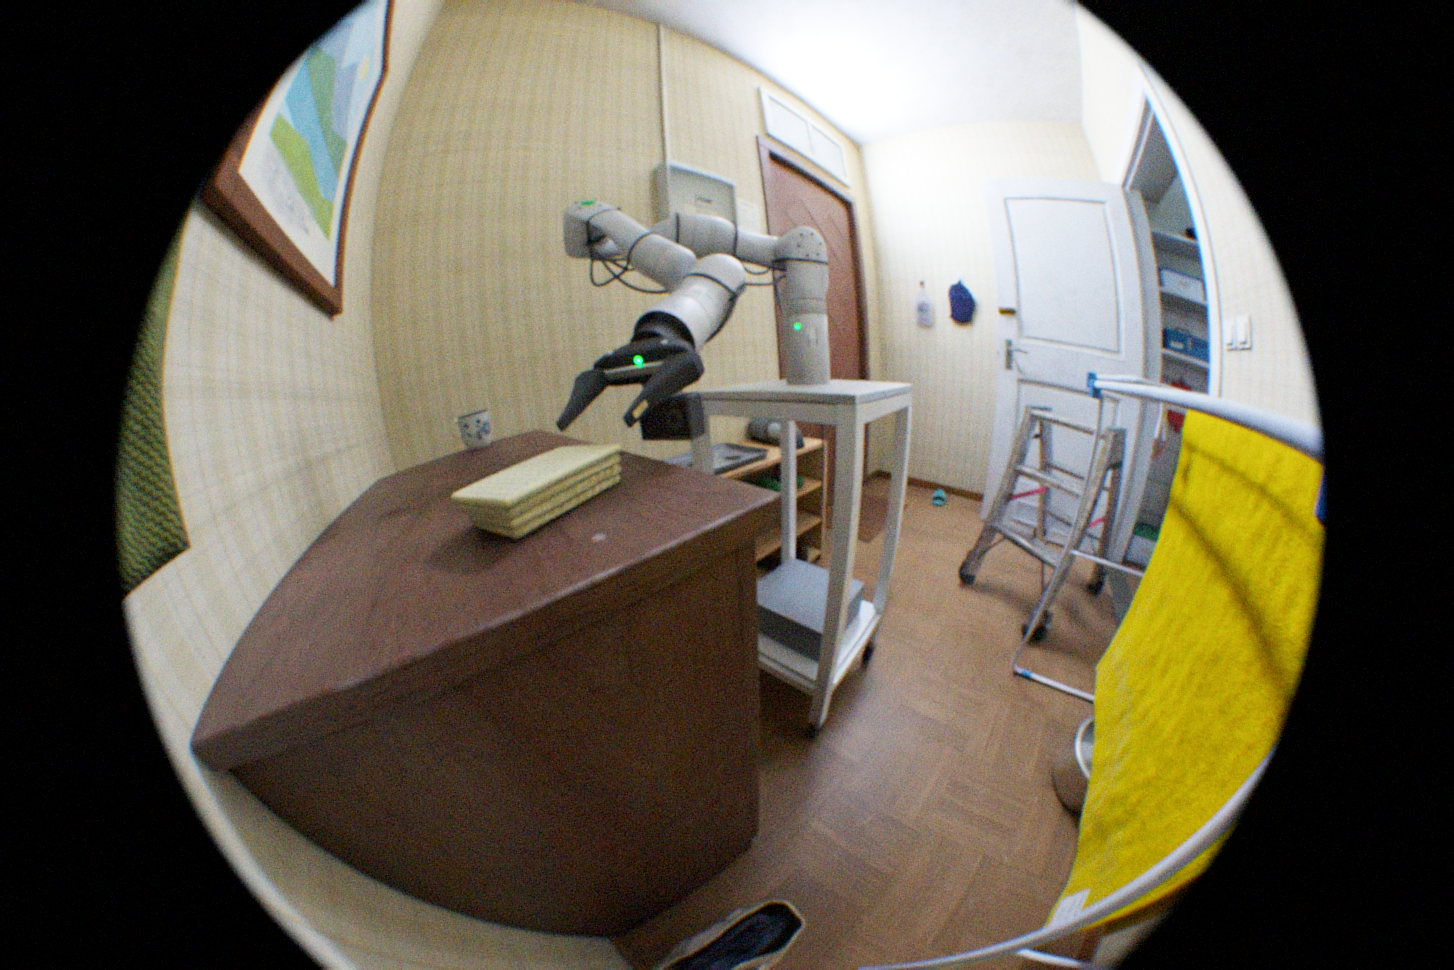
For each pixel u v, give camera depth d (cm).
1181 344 45.9
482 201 56.4
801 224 143.7
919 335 195.1
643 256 41.8
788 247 53.3
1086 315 86.1
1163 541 20.1
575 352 91.4
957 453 201.7
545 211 69.8
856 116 120.2
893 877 36.0
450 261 58.0
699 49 66.8
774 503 20.7
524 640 11.9
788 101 108.5
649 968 21.7
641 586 15.4
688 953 17.3
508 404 82.1
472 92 33.3
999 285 119.3
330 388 28.0
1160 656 14.0
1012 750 53.2
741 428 145.2
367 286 42.2
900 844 42.9
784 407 53.1
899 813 50.2
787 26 51.0
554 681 14.4
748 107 96.4
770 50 70.1
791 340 62.1
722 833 35.2
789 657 78.2
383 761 7.9
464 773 11.1
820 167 137.2
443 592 12.6
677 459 122.2
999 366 137.4
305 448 20.3
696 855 32.5
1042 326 109.4
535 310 79.4
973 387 178.7
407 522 21.9
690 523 18.0
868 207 178.8
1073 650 72.3
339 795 5.3
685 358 26.0
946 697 77.0
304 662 6.3
